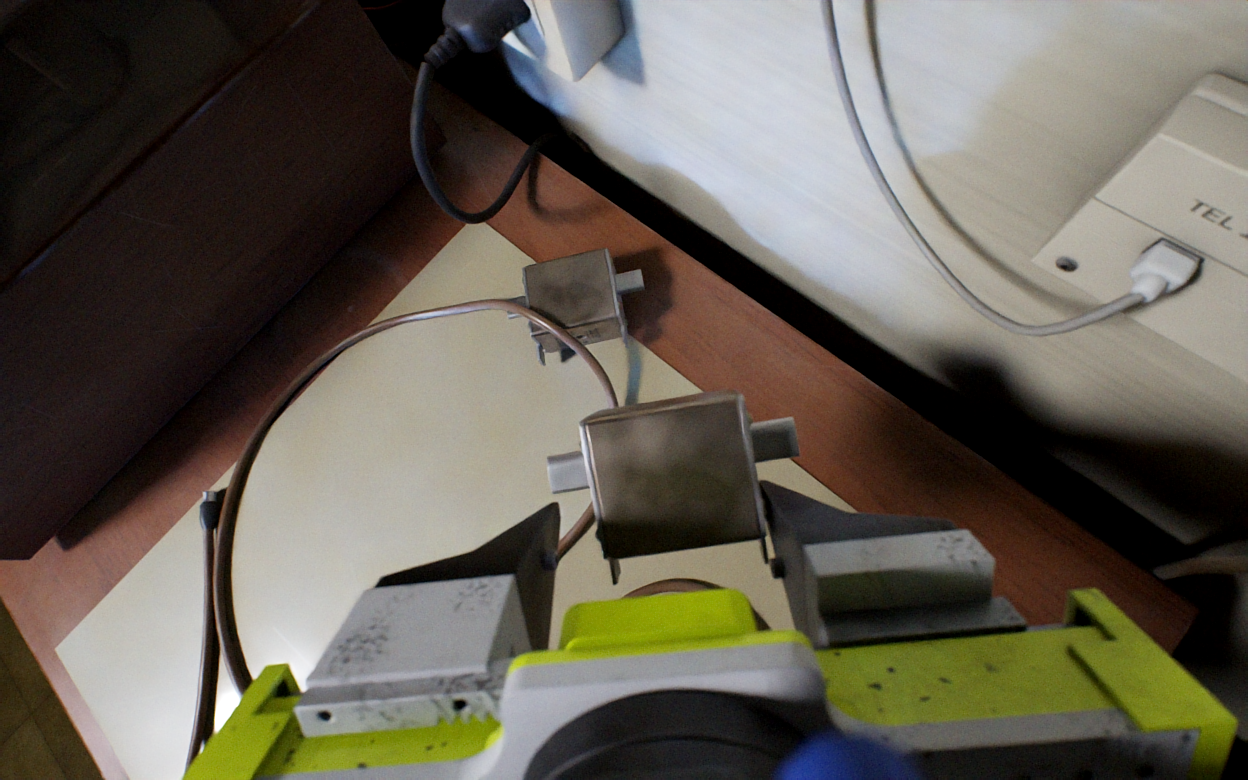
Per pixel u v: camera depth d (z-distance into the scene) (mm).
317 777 110
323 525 340
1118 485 299
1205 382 210
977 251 237
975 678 111
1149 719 98
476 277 373
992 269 239
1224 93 133
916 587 128
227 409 374
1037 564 277
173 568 347
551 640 301
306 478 350
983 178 207
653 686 96
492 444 338
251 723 122
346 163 347
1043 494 363
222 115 282
